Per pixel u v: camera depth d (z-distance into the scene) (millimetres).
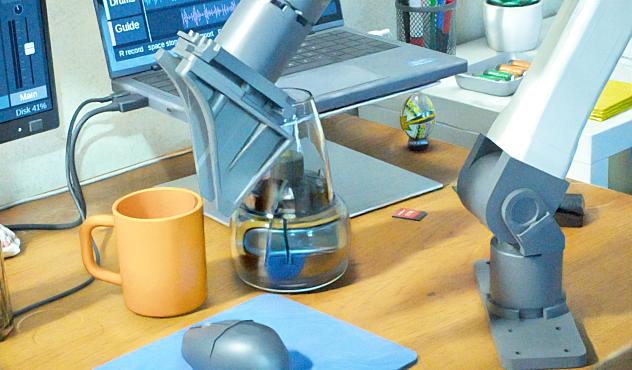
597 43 1098
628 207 1416
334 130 1698
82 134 1583
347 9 1824
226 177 1021
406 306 1220
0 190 1525
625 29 1100
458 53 1915
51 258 1358
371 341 1150
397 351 1132
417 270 1292
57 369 1137
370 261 1316
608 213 1403
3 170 1522
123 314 1231
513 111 1128
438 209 1435
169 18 1490
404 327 1181
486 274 1249
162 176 1568
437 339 1157
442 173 1536
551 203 1124
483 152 1153
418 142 1606
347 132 1688
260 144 1022
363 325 1188
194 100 1061
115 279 1247
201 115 1065
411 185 1488
